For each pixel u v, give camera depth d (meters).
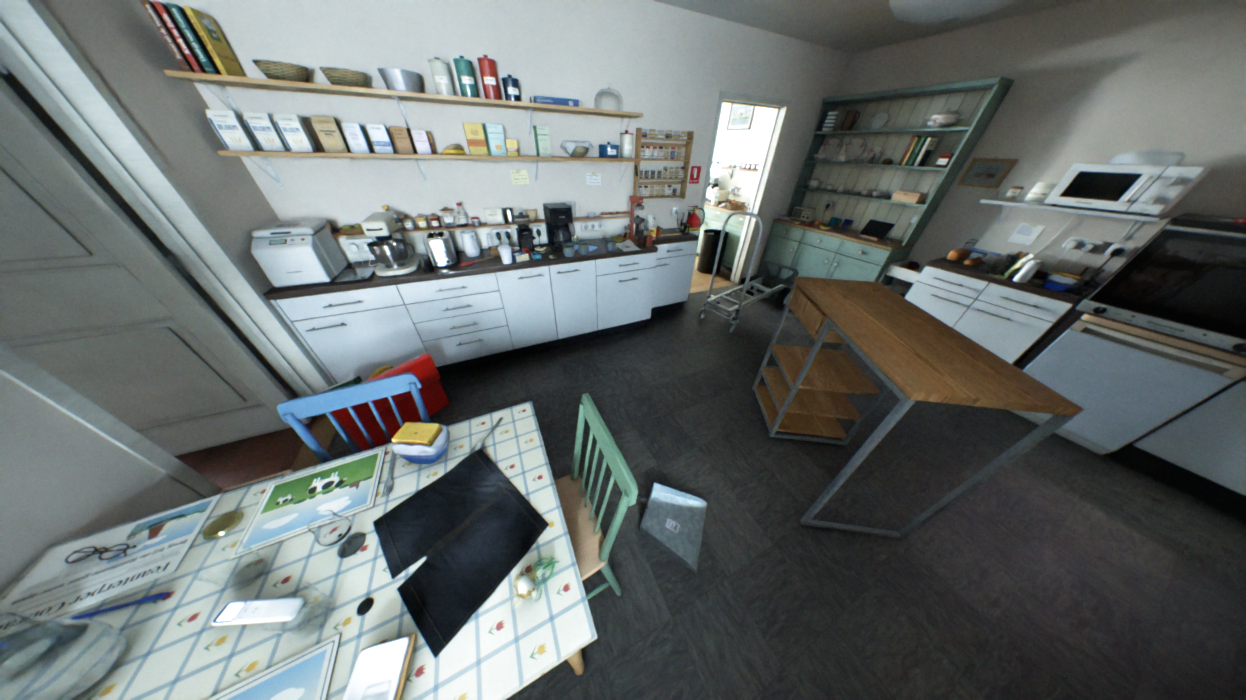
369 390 1.012
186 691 0.530
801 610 1.201
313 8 1.494
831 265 3.247
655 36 2.193
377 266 1.844
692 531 1.435
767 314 3.400
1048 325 1.959
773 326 3.168
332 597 0.644
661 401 2.176
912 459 1.819
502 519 0.784
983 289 2.188
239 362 1.581
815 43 2.768
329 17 1.529
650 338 2.896
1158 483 1.730
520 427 1.047
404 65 1.727
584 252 2.247
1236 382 1.494
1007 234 2.372
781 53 2.683
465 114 1.957
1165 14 1.688
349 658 0.569
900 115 2.769
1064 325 2.226
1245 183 1.605
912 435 1.977
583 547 0.980
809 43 2.750
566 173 2.418
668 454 1.799
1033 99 2.131
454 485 0.860
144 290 1.298
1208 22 1.599
